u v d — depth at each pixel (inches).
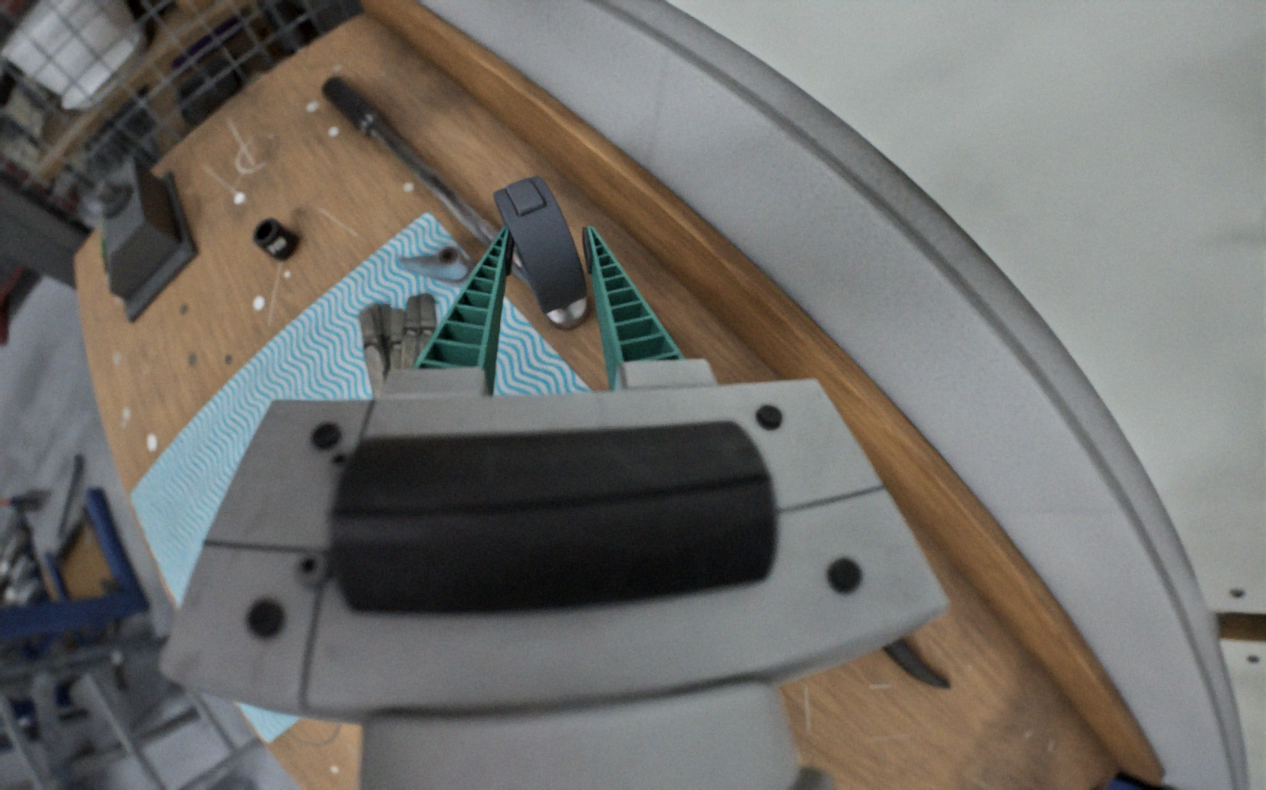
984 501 10.50
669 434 2.72
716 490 2.38
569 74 12.66
